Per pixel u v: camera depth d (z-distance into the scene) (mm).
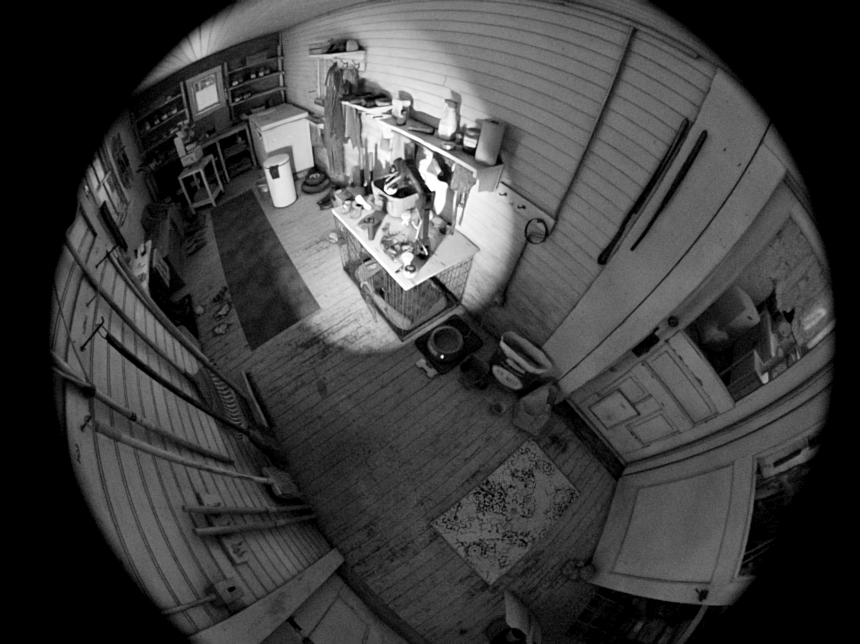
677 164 650
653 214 851
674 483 1161
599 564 1309
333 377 1929
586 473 1786
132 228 1508
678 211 753
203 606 246
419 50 1134
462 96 1202
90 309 333
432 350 2080
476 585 1330
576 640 1056
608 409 1757
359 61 1476
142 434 450
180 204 2523
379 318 2224
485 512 1592
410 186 1910
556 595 1293
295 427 1705
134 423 433
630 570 1031
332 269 2420
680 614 795
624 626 1063
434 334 2103
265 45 1925
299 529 1147
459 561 1413
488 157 1225
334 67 1665
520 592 1311
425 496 1615
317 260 2455
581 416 2006
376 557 1366
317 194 3005
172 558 279
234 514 704
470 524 1543
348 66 1593
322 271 2396
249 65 1934
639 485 1465
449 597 1272
